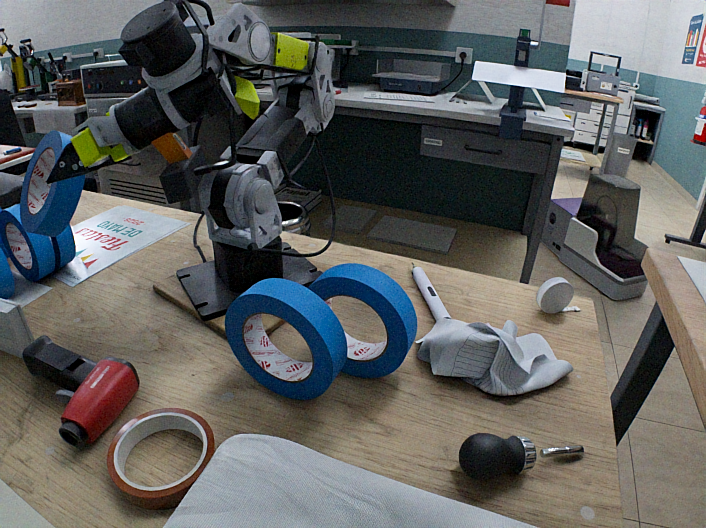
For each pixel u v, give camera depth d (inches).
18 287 21.48
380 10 82.66
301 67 20.42
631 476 44.48
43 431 13.40
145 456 13.18
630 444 48.87
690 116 152.15
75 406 12.97
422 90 74.52
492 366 16.39
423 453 14.04
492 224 94.86
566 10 69.35
